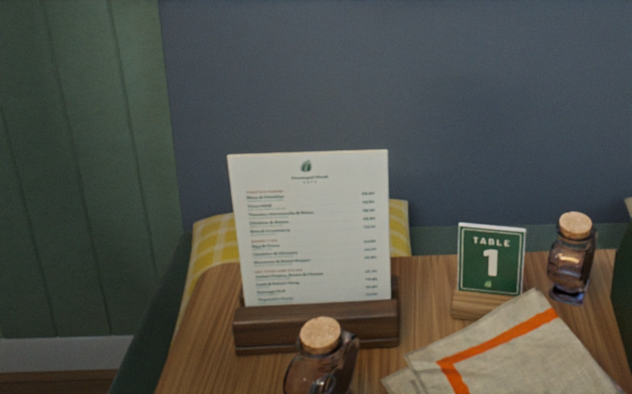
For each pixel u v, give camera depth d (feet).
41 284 4.931
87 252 4.855
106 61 4.348
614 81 4.417
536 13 4.259
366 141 4.425
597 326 2.593
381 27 4.222
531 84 4.387
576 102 4.441
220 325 2.552
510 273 2.578
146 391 3.378
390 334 2.457
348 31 4.216
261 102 4.308
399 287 2.740
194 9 4.119
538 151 4.521
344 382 2.209
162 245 4.872
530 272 2.831
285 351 2.440
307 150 4.417
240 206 2.318
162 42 4.169
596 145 4.535
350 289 2.486
